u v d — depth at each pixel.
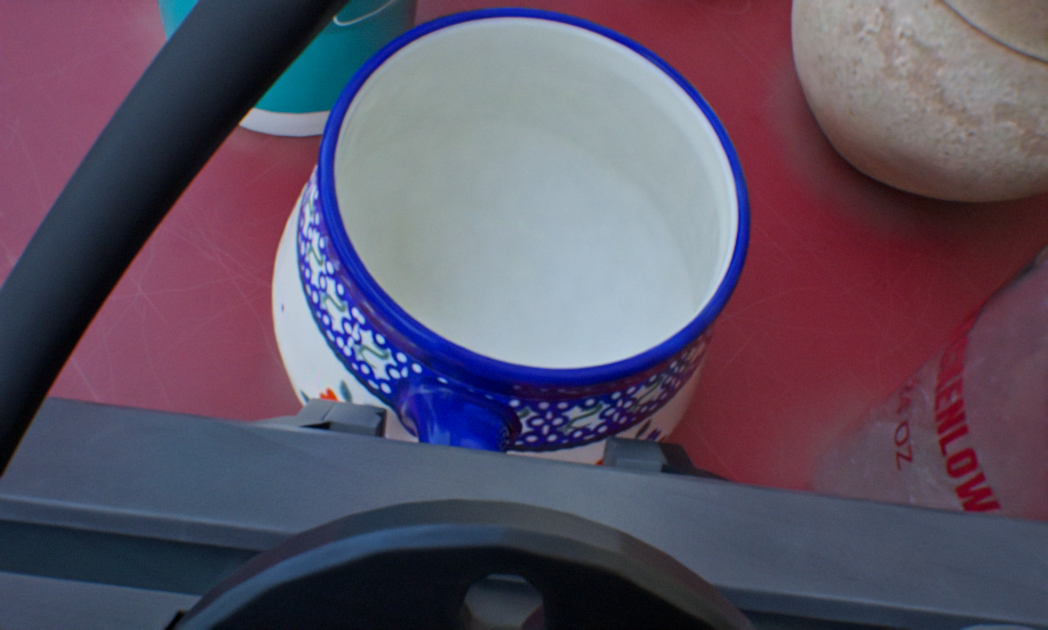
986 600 0.104
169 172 0.051
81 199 0.052
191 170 0.052
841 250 0.300
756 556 0.107
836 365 0.282
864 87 0.255
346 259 0.164
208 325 0.250
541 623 0.072
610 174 0.247
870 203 0.310
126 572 0.089
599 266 0.262
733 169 0.188
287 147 0.277
